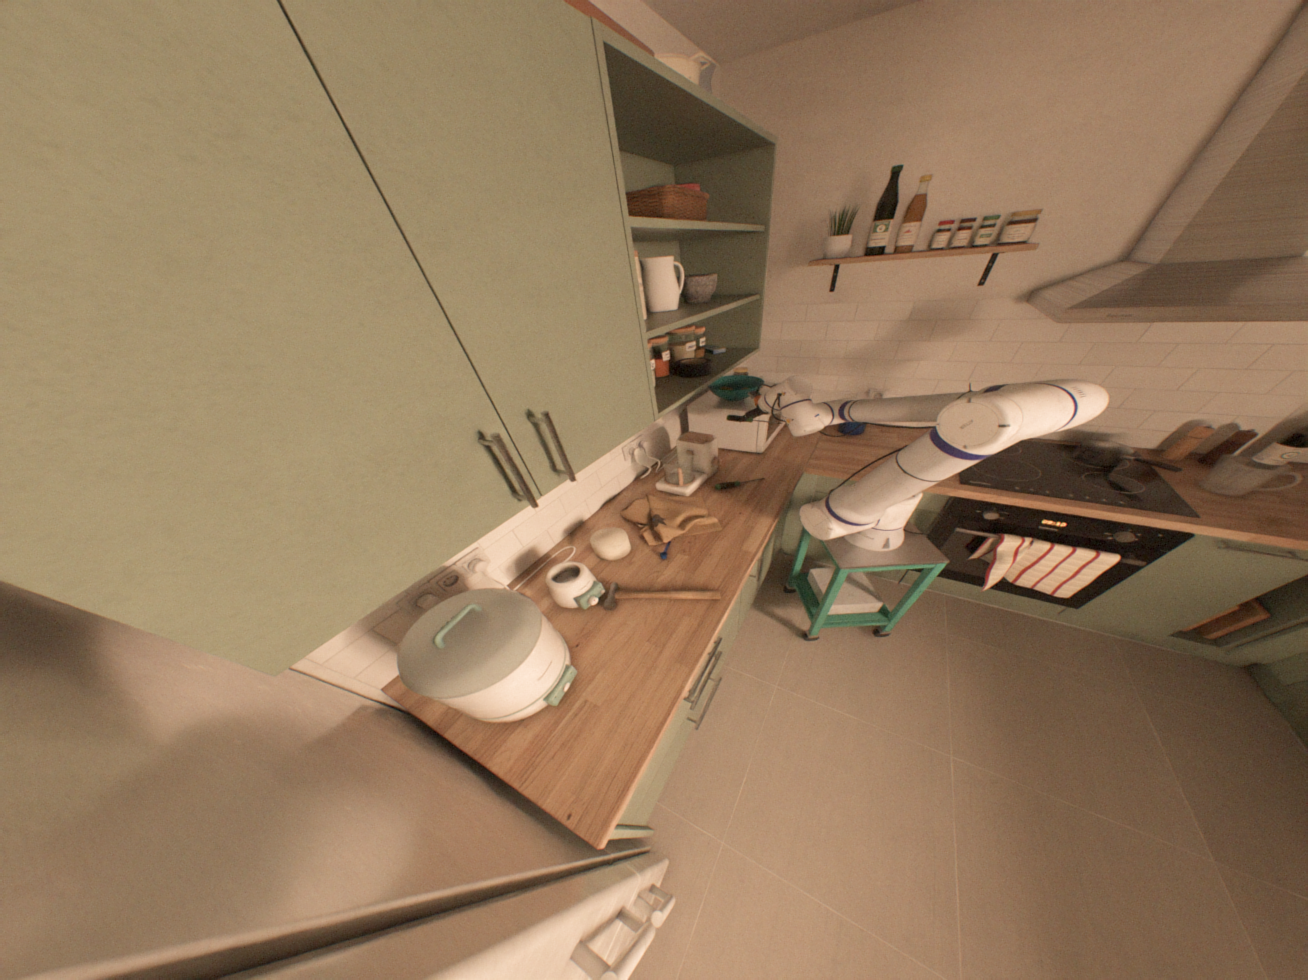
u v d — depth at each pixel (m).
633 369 0.758
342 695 0.688
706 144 0.958
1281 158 0.805
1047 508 1.233
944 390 1.620
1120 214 1.092
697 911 1.019
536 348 0.534
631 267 0.658
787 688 1.518
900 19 1.018
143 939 0.138
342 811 0.303
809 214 1.397
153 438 0.268
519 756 0.702
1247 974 0.868
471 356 0.454
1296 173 0.810
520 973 0.284
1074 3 0.900
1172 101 0.935
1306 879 0.983
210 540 0.309
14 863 0.137
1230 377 1.226
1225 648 1.374
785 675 1.565
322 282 0.320
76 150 0.214
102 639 0.349
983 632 1.662
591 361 0.642
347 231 0.323
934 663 1.558
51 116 0.205
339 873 0.231
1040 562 1.313
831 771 1.266
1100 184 1.069
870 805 1.182
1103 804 1.140
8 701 0.210
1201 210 0.894
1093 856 1.049
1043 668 1.505
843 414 1.120
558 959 0.365
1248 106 0.851
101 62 0.212
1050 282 1.253
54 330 0.224
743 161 1.066
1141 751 1.246
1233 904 0.957
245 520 0.323
